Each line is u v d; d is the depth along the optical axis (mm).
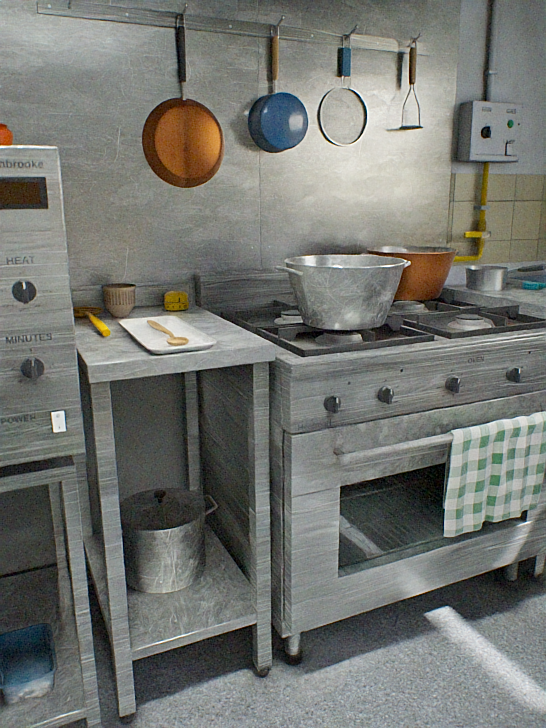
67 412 1163
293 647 1623
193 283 1916
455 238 2300
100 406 1245
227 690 1553
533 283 2111
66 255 1099
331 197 2044
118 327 1539
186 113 1739
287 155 1945
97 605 1885
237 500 1744
